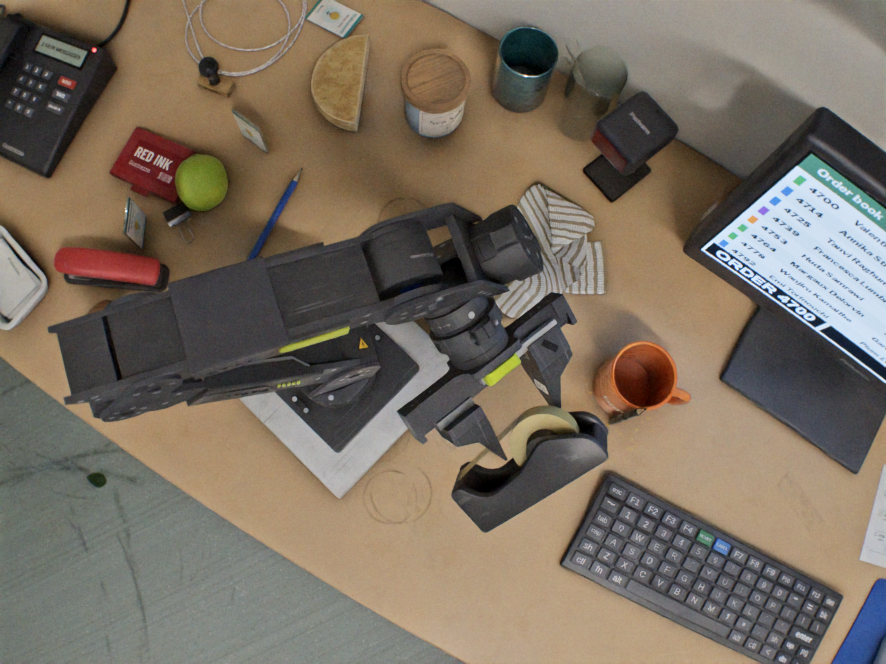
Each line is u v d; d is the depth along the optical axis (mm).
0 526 1570
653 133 841
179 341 538
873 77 709
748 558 894
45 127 952
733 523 922
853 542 922
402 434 924
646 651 886
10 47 933
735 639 877
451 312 654
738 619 882
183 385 605
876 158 573
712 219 793
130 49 1020
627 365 950
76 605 1546
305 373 706
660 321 971
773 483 935
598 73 999
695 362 963
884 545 923
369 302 576
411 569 895
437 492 916
